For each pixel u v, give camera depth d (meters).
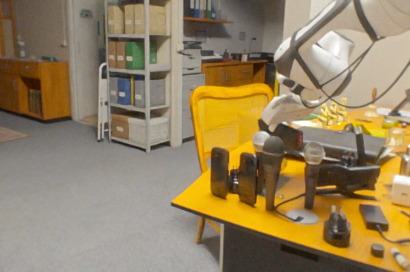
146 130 3.677
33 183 2.909
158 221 2.353
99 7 6.941
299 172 1.147
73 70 4.922
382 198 0.969
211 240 2.145
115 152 3.741
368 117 2.023
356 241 0.756
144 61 3.775
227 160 0.916
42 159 3.477
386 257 0.702
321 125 1.752
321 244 0.742
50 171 3.175
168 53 3.802
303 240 0.755
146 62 3.526
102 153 3.699
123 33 3.844
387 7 0.637
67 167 3.281
